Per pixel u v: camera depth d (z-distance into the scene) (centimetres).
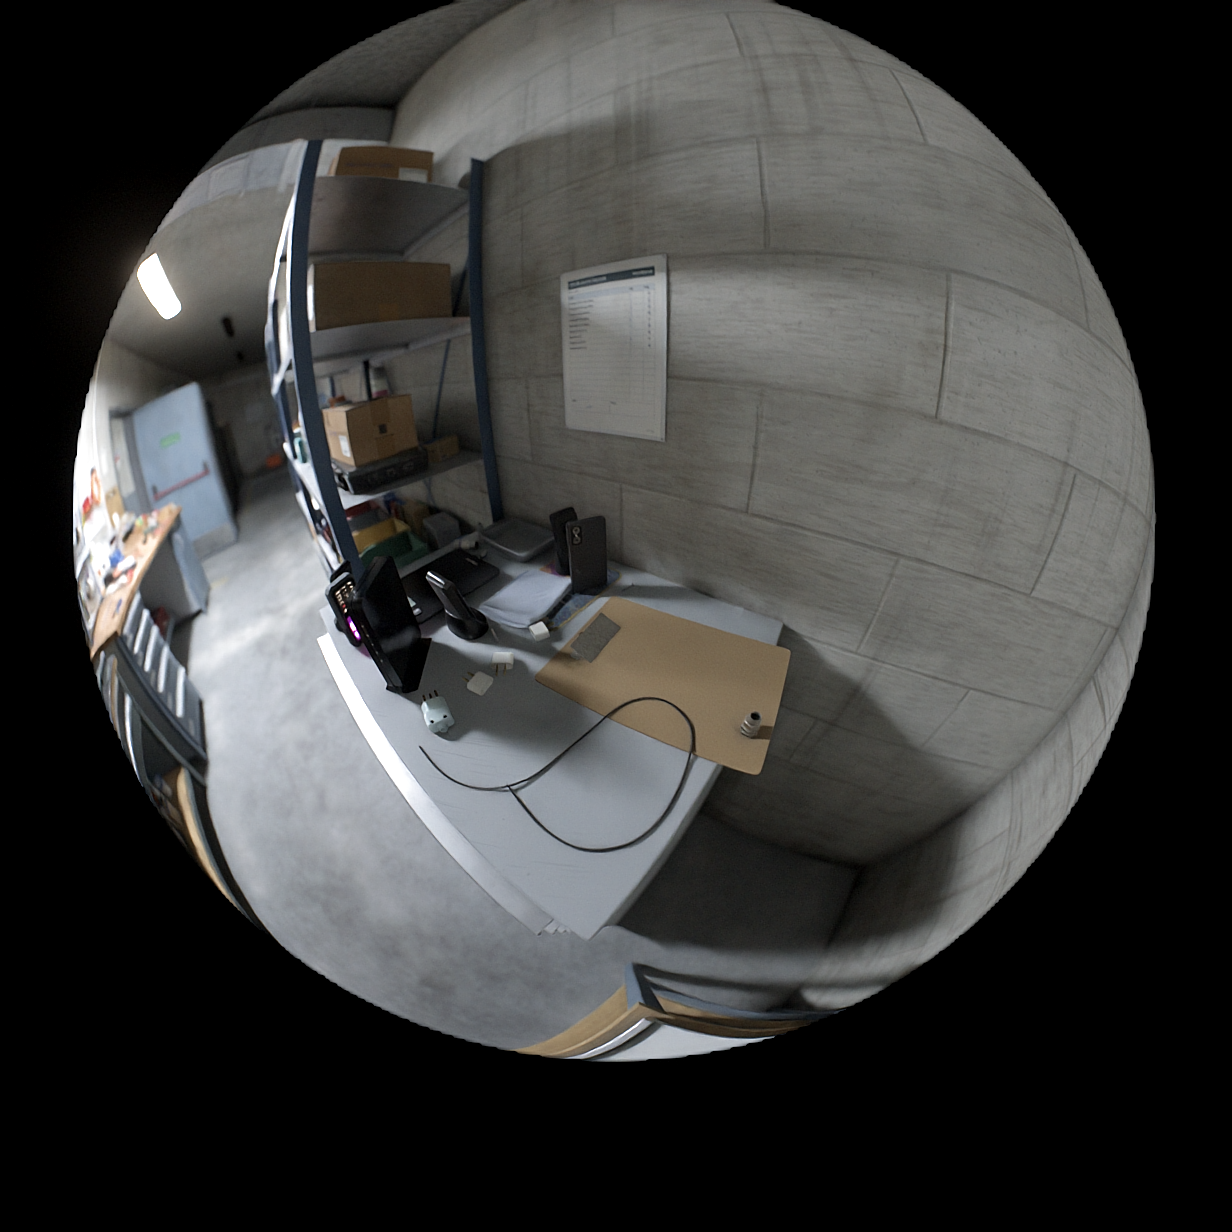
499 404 80.3
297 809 75.0
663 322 49.3
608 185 43.4
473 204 57.6
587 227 49.2
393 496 144.5
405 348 97.8
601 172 42.7
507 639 53.9
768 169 29.9
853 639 48.6
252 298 204.2
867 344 34.0
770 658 48.3
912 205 21.5
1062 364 15.9
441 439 88.0
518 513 91.3
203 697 100.3
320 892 46.5
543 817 28.4
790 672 58.5
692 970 44.3
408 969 31.7
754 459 49.8
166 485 180.4
